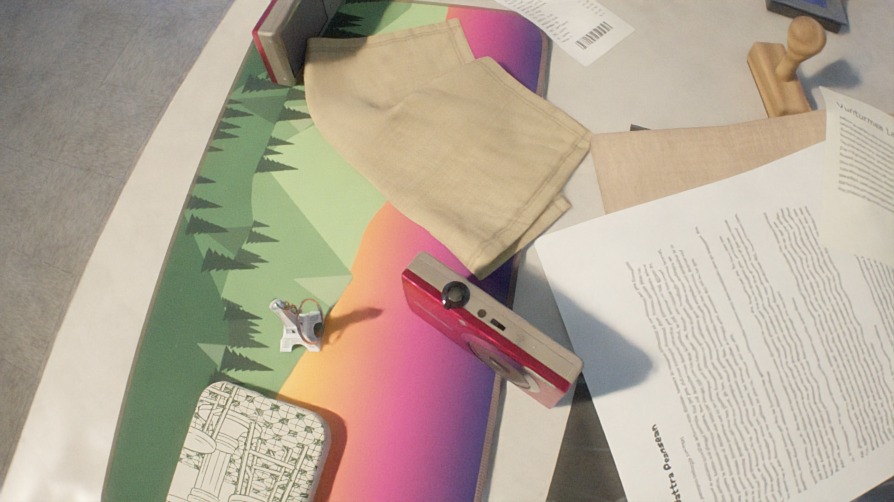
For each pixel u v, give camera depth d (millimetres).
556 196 360
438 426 308
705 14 424
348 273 342
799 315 321
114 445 303
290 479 286
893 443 286
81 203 1535
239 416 299
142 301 341
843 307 319
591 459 302
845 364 306
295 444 293
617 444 301
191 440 294
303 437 295
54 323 1396
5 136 1649
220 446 293
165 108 1651
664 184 358
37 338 1379
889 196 339
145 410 311
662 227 347
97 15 1842
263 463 289
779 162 356
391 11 419
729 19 422
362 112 359
